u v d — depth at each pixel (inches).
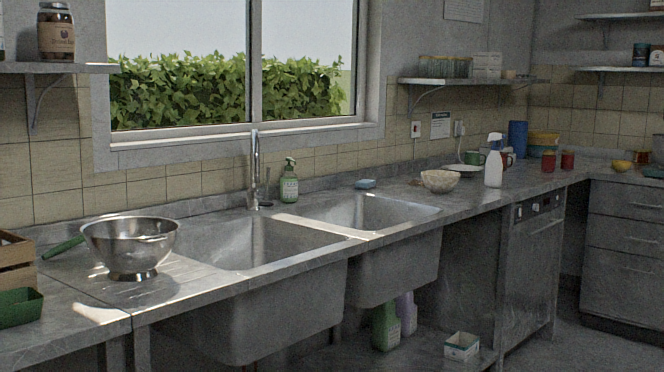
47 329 49.95
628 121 153.47
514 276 117.23
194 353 92.67
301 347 111.08
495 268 114.44
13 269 60.26
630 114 152.98
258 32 97.93
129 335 54.47
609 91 155.42
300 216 96.42
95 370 80.57
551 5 162.00
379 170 120.50
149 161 82.51
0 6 59.82
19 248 56.66
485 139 153.29
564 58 161.54
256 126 100.02
